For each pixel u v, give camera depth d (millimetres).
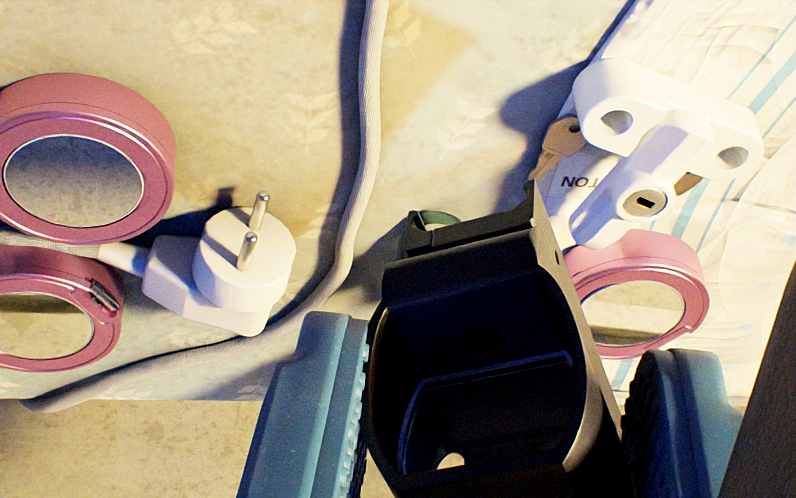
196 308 402
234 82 353
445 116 373
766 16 349
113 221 374
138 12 328
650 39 350
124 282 430
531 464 153
